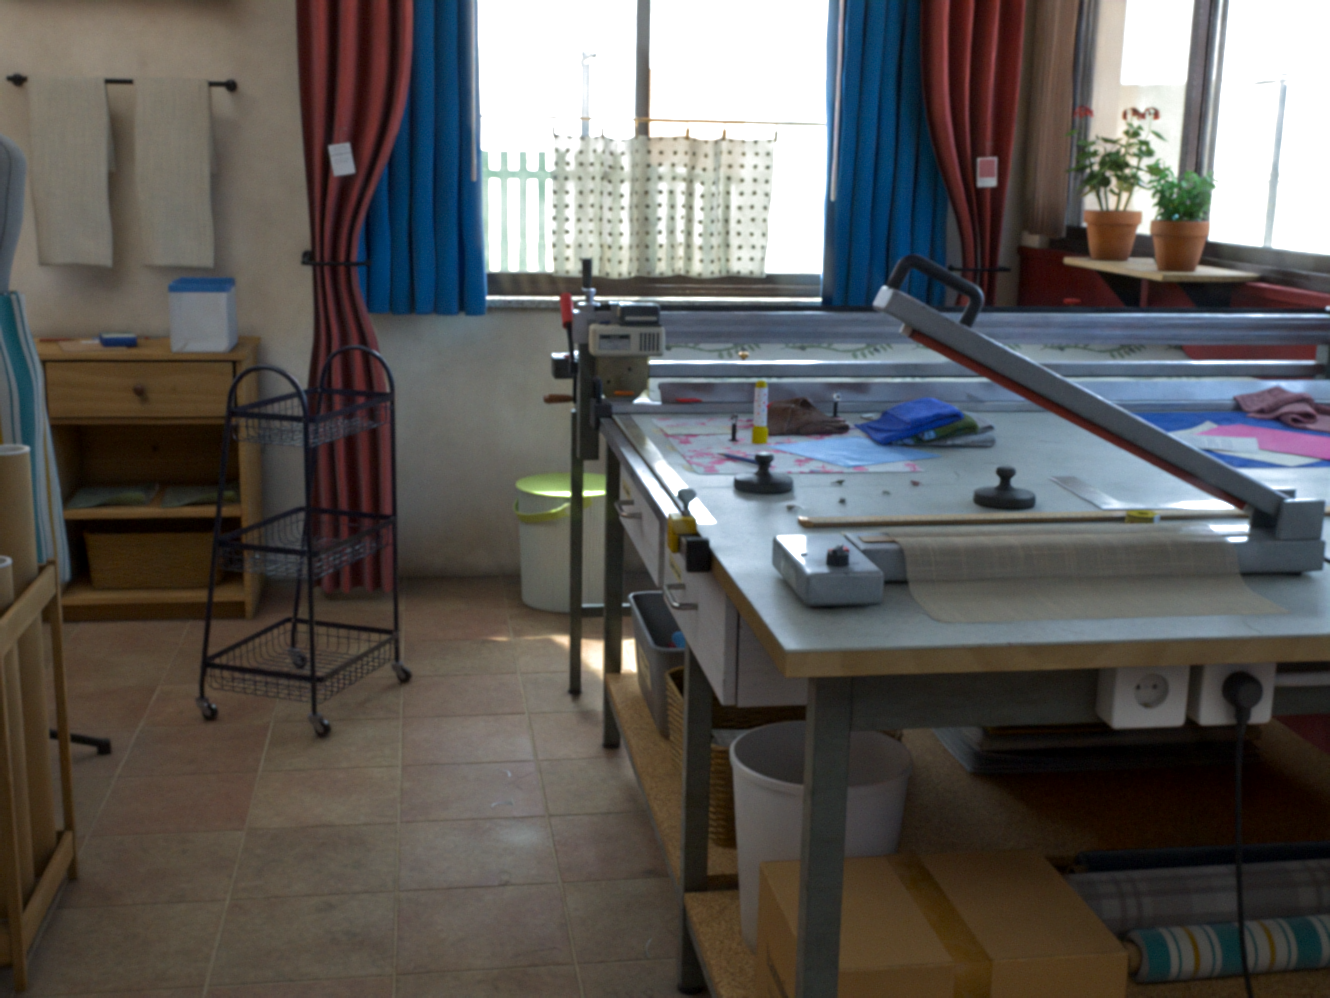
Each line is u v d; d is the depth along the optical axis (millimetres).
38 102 4457
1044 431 2790
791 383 2957
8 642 2473
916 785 2967
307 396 4608
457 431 4954
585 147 4771
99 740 3512
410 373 4891
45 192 4510
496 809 3274
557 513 4567
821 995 1732
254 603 4606
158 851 3047
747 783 2254
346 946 2701
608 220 4841
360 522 4737
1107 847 2716
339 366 4593
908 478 2356
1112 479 2380
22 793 2642
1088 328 3161
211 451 4814
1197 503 2212
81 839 3093
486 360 4919
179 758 3510
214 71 4610
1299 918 2314
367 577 4712
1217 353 3861
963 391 3002
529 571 4706
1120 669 1661
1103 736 3026
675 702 2913
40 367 3181
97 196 4538
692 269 4937
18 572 2689
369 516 3963
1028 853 2180
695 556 1909
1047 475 2400
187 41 4581
